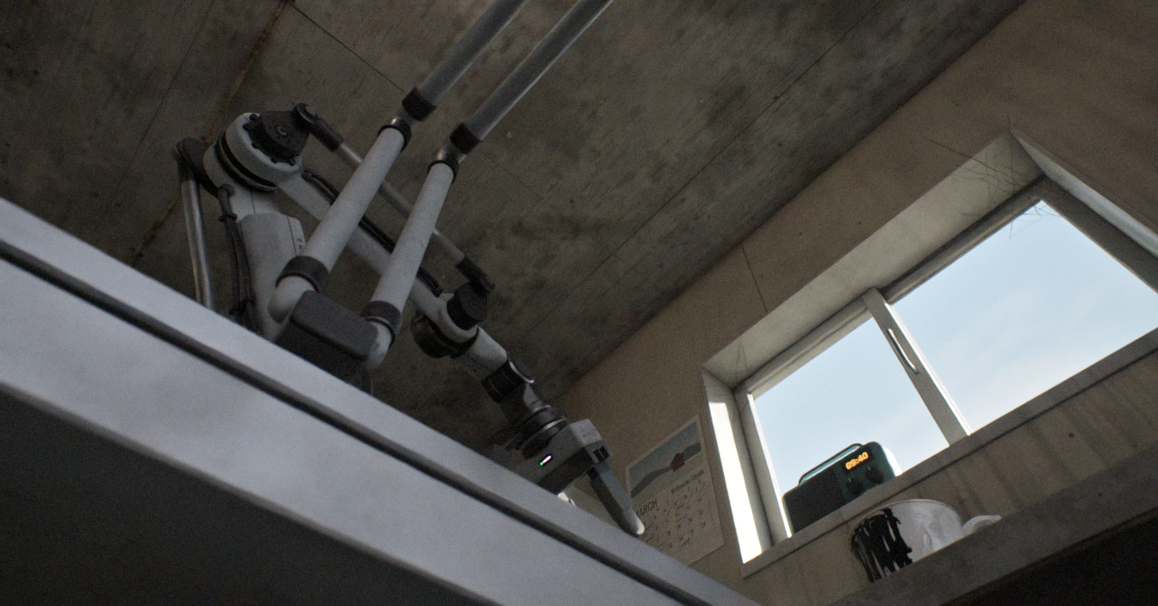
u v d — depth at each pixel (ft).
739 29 5.401
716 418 5.409
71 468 0.583
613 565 0.863
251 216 1.859
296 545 0.642
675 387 6.022
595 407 6.950
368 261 2.182
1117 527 1.038
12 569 0.891
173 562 0.875
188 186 2.017
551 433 2.369
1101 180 3.846
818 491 4.299
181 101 5.822
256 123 1.979
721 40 5.452
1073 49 4.574
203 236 1.949
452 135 1.730
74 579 0.902
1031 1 5.189
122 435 0.565
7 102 5.849
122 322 0.631
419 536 0.692
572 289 6.890
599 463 2.358
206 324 0.683
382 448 0.744
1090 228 4.278
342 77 5.680
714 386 5.797
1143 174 3.666
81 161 6.159
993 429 3.501
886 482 3.815
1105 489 1.072
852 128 5.856
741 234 6.483
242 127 1.956
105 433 0.560
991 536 1.166
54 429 0.555
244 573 0.887
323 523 0.631
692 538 4.783
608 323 7.130
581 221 6.431
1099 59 4.350
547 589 0.757
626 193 6.253
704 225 6.433
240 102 5.818
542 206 6.349
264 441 0.647
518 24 5.407
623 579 0.849
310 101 5.803
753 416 5.601
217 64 5.634
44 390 0.548
